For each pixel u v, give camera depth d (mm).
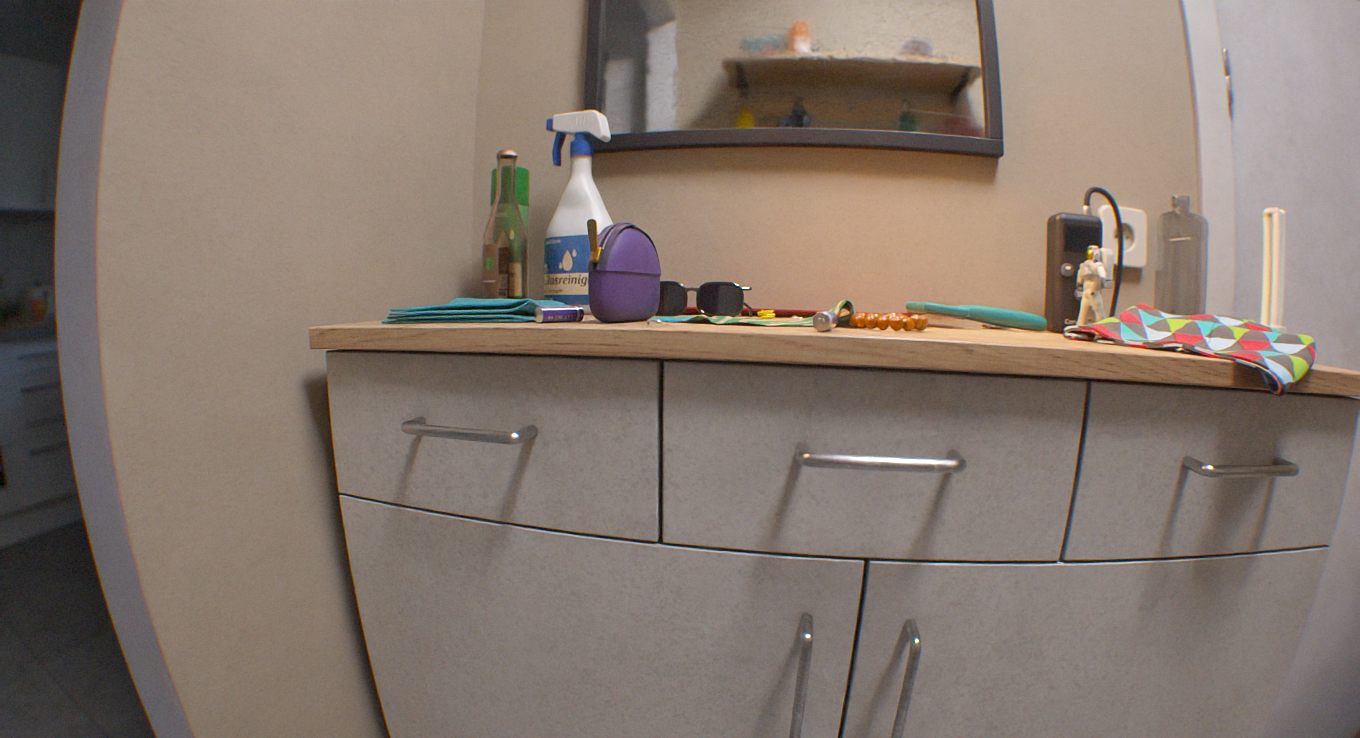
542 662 510
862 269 741
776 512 441
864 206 727
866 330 473
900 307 738
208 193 383
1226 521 360
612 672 496
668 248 789
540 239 825
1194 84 574
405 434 503
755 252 766
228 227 412
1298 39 505
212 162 381
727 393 435
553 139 798
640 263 513
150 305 338
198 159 365
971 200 695
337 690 553
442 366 483
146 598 325
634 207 790
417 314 511
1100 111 631
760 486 441
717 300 648
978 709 431
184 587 367
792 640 455
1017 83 653
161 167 329
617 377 451
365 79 564
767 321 538
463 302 641
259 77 413
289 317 501
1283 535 345
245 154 417
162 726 368
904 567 427
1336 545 604
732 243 771
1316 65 503
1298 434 332
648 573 472
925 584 425
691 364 438
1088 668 404
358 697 588
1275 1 505
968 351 383
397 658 554
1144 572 383
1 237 1453
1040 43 635
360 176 585
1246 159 578
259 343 464
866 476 423
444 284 785
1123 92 617
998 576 412
